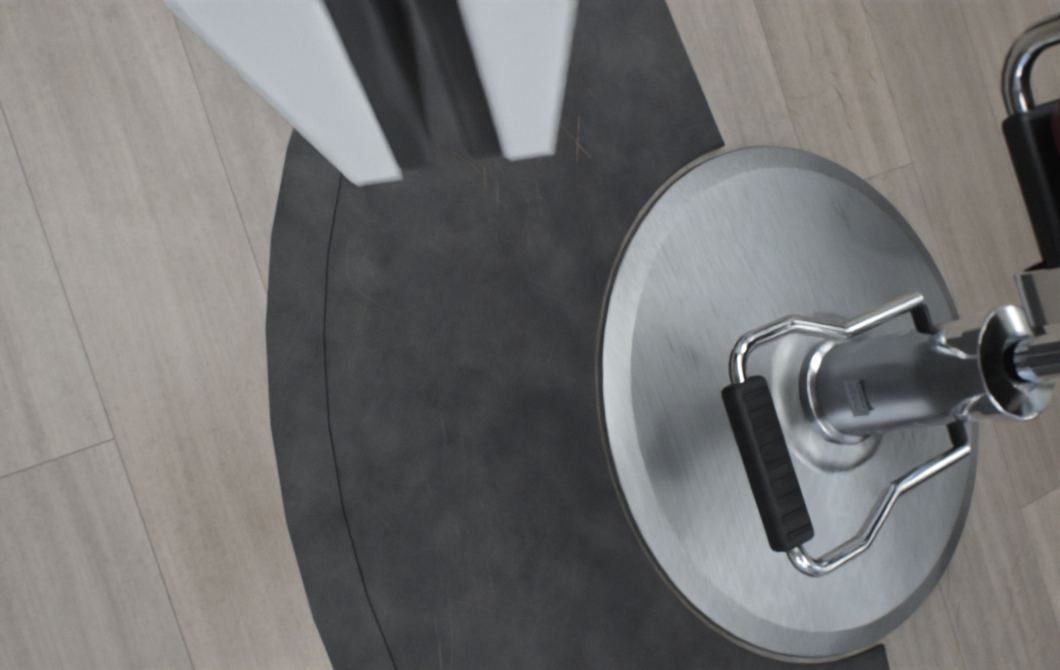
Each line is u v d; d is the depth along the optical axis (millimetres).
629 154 1698
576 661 1569
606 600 1599
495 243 1584
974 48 2059
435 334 1530
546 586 1561
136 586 1341
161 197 1402
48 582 1300
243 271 1437
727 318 1707
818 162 1850
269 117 1473
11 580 1284
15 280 1320
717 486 1673
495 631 1521
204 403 1398
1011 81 1228
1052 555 2005
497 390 1561
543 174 1630
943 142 1999
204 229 1421
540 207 1622
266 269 1450
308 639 1422
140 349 1372
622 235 1679
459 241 1561
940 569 1869
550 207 1629
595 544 1601
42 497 1307
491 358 1563
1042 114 1232
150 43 1417
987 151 2045
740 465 1687
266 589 1406
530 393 1583
